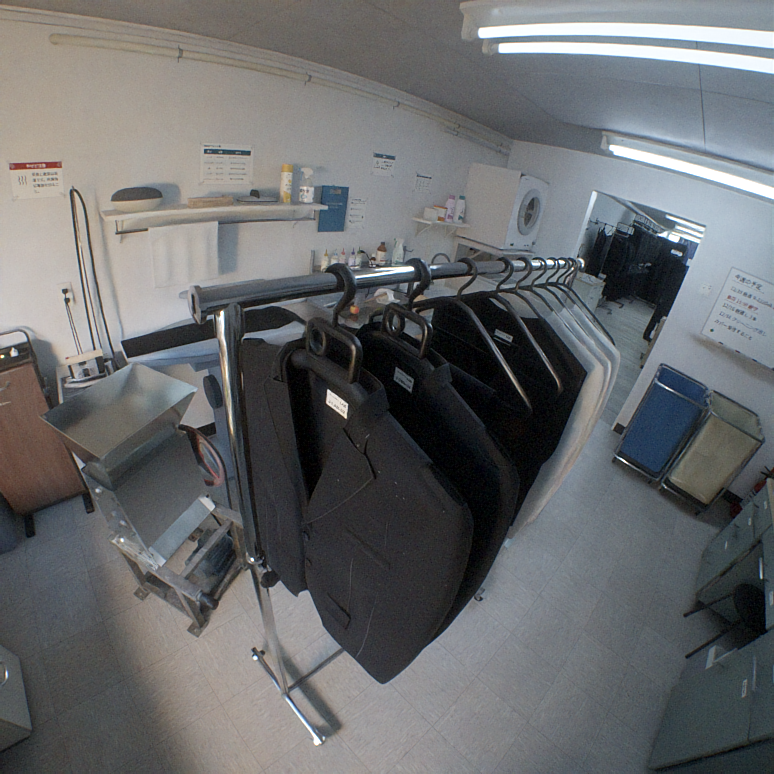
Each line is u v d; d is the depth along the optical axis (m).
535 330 0.784
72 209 1.235
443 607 0.488
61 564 1.485
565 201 3.059
